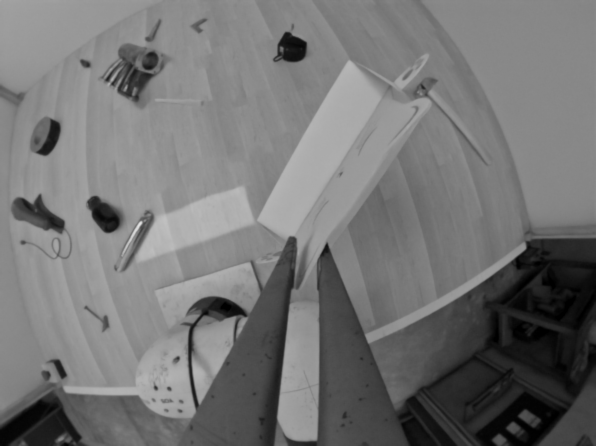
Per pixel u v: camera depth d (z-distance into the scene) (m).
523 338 1.034
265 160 0.489
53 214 0.446
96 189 0.466
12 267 0.420
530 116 0.399
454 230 0.504
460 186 0.510
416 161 0.506
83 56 0.477
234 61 0.497
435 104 0.518
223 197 0.481
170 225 0.473
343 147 0.160
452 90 0.525
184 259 0.472
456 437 0.756
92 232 0.461
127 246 0.439
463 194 0.510
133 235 0.441
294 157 0.174
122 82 0.438
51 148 0.450
